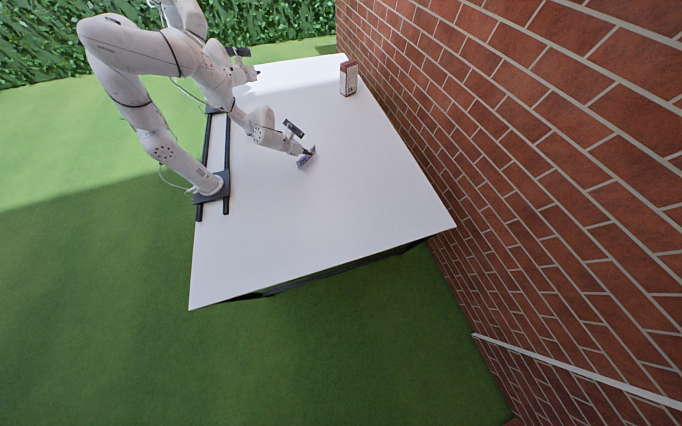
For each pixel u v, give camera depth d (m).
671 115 0.347
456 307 1.271
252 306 1.260
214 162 0.911
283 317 1.231
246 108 1.129
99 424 0.952
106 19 0.321
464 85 0.765
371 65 1.463
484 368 1.105
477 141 0.789
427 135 1.089
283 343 1.160
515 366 0.897
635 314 0.473
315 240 0.723
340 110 1.124
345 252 0.701
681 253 0.380
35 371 1.051
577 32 0.431
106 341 1.138
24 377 1.035
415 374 1.091
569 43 0.449
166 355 1.113
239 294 0.625
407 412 1.008
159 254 1.420
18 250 1.412
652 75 0.354
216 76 0.468
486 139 0.747
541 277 0.690
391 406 1.020
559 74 0.485
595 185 0.482
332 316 1.239
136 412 0.982
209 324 1.201
